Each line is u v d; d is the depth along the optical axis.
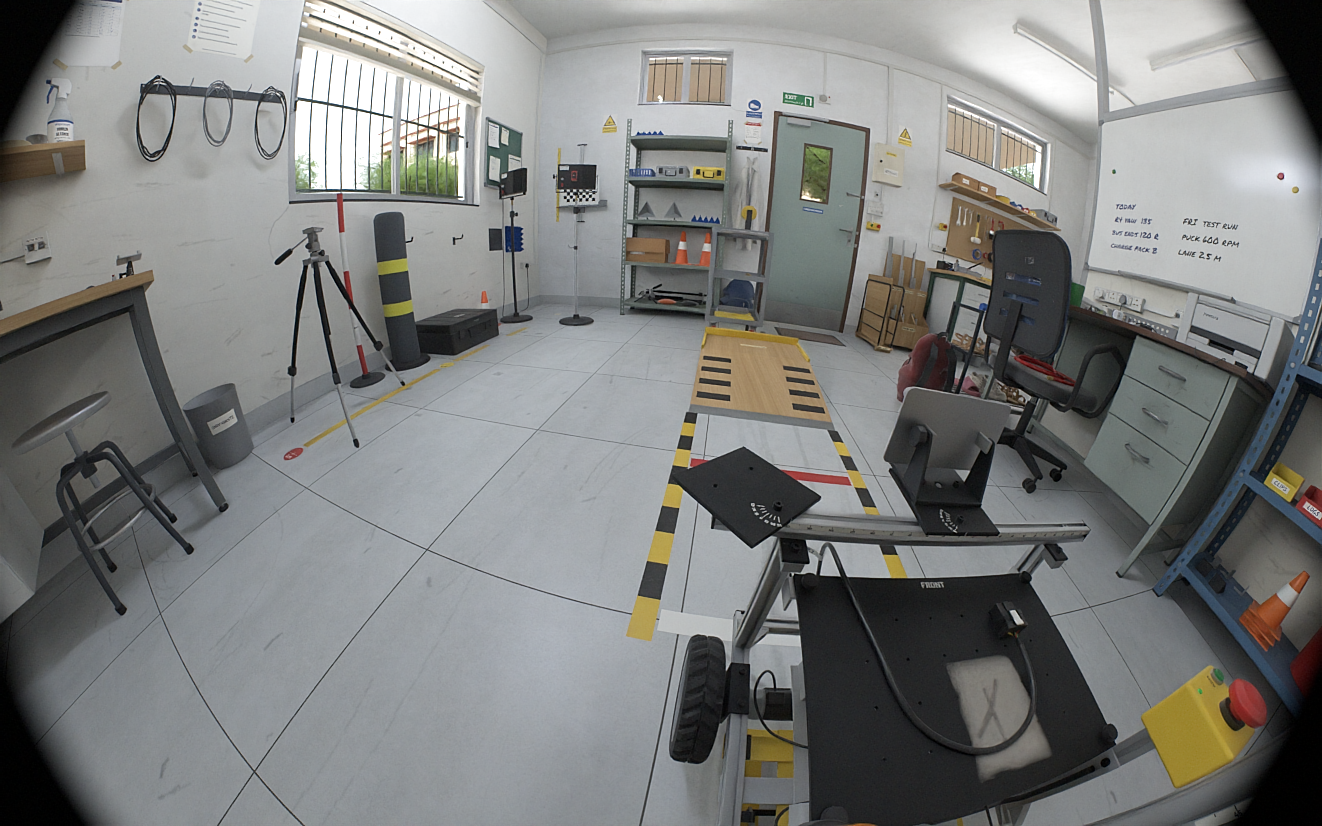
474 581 0.615
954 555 0.688
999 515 0.803
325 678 0.335
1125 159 0.493
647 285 3.371
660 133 2.408
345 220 1.255
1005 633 0.182
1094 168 1.486
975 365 2.641
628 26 2.179
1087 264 0.907
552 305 3.529
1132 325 0.483
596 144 2.813
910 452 0.296
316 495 0.732
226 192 0.587
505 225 2.730
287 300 1.047
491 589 0.605
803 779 0.220
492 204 2.474
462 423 1.197
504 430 1.175
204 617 0.288
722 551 0.750
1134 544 0.521
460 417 1.237
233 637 0.298
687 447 1.150
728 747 0.251
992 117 1.837
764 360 1.794
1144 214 0.491
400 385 1.483
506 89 2.115
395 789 0.228
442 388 1.474
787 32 1.987
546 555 0.706
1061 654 0.146
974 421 0.267
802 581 0.272
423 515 0.758
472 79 1.736
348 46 0.783
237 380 0.847
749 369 1.704
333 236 1.214
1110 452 0.587
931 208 2.450
